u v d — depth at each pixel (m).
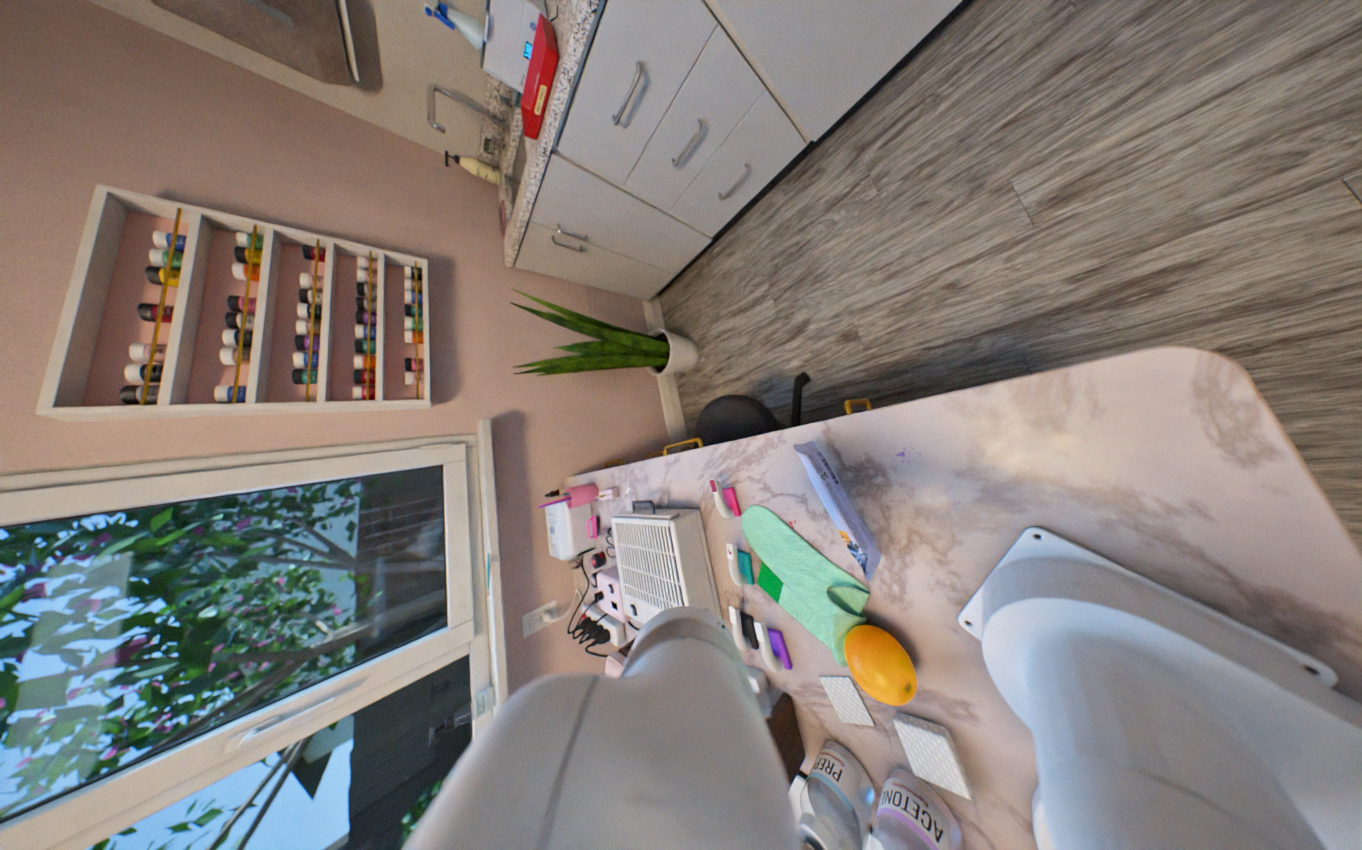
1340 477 0.486
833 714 0.384
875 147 0.979
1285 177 0.513
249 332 0.750
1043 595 0.204
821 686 0.395
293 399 0.794
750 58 0.781
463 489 0.991
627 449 1.444
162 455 0.654
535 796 0.082
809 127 0.976
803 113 0.928
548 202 1.041
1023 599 0.210
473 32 0.889
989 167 0.782
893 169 0.942
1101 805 0.116
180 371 0.672
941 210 0.856
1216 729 0.139
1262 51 0.525
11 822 0.490
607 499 0.872
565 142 0.867
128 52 0.785
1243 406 0.186
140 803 0.556
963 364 0.827
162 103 0.798
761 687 0.447
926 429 0.306
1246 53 0.535
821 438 0.389
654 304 1.865
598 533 0.911
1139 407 0.214
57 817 0.504
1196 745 0.129
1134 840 0.104
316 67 0.876
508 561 1.007
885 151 0.958
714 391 1.555
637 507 0.744
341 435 0.838
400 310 1.004
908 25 0.768
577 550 0.900
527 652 0.970
